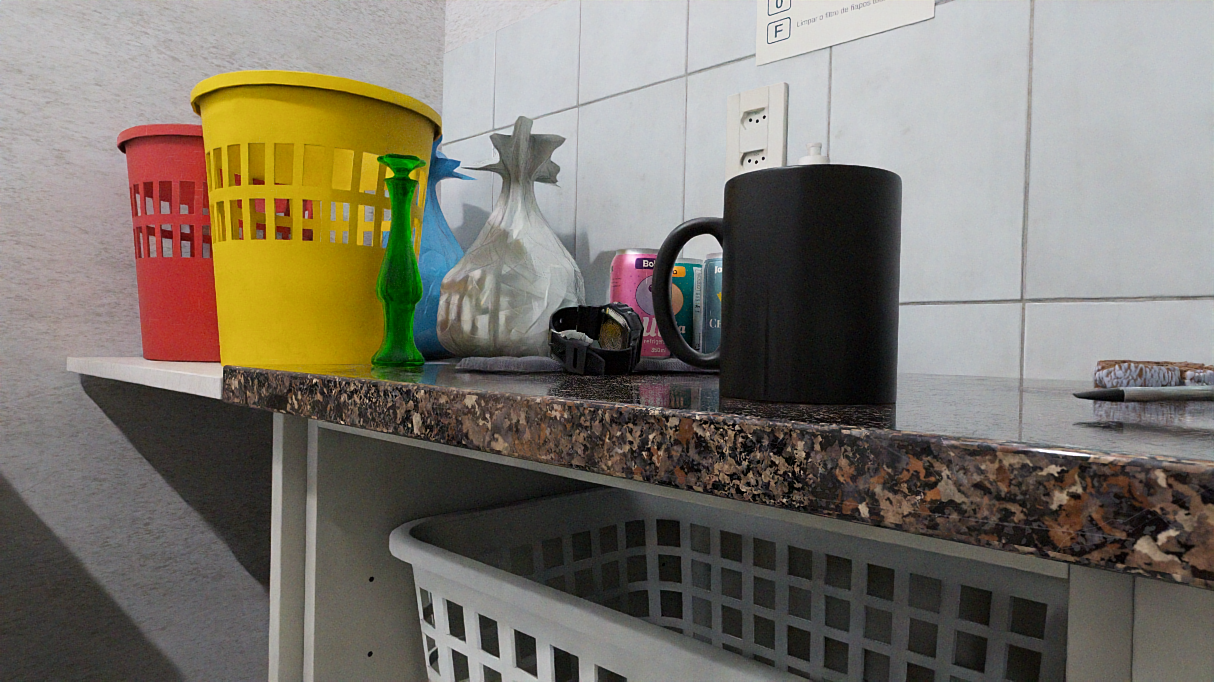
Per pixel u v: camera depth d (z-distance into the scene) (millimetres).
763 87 895
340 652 628
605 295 1086
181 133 854
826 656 823
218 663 1120
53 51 959
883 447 225
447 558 552
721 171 948
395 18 1302
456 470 707
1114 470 185
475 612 555
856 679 697
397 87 1308
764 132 893
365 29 1263
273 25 1155
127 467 1029
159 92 1046
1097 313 669
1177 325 630
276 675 612
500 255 922
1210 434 232
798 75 875
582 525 795
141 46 1029
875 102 811
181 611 1082
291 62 1176
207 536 1104
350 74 1246
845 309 316
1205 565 173
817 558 737
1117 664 235
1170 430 241
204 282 882
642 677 441
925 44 775
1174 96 632
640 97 1042
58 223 967
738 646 785
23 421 946
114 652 1023
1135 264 650
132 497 1034
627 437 296
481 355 923
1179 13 630
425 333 1070
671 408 284
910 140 784
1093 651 239
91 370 880
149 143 870
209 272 882
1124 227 655
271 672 619
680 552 848
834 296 316
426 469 684
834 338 316
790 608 853
